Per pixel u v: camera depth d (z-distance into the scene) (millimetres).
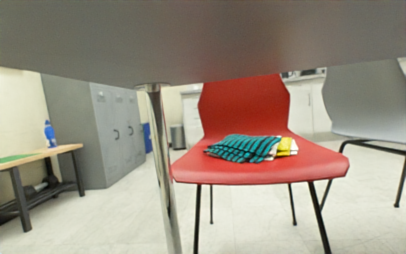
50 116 1693
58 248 976
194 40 190
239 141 671
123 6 118
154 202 1367
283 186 1396
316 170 456
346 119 883
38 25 130
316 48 275
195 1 122
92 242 994
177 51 219
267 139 646
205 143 872
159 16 135
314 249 790
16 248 1013
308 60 358
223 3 128
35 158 1235
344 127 859
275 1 132
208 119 916
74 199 1577
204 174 519
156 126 449
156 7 124
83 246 970
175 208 486
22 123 1473
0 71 1358
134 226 1097
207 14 140
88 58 209
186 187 1571
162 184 467
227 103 913
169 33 166
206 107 918
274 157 616
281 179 470
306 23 178
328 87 882
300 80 2464
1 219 1279
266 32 190
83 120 1661
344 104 897
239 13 144
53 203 1543
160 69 299
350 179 1391
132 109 2330
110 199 1500
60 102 1664
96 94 1687
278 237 882
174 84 479
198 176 512
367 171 1496
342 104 895
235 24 163
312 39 229
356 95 905
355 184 1307
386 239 801
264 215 1065
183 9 130
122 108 2100
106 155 1746
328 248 517
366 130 848
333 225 922
